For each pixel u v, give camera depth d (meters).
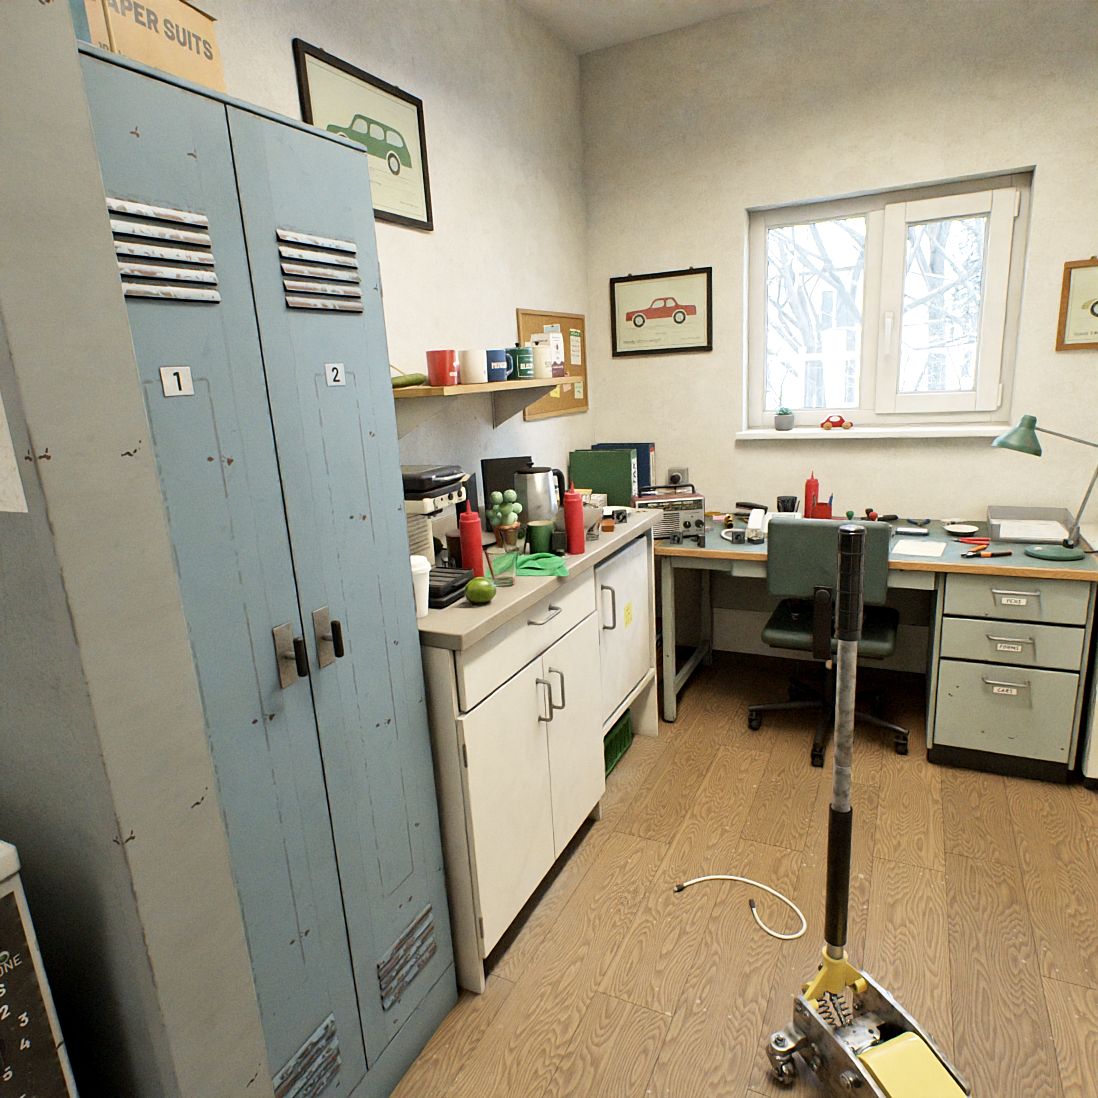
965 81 2.555
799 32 2.736
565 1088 1.470
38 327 0.657
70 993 0.919
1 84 0.621
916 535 2.681
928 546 2.516
